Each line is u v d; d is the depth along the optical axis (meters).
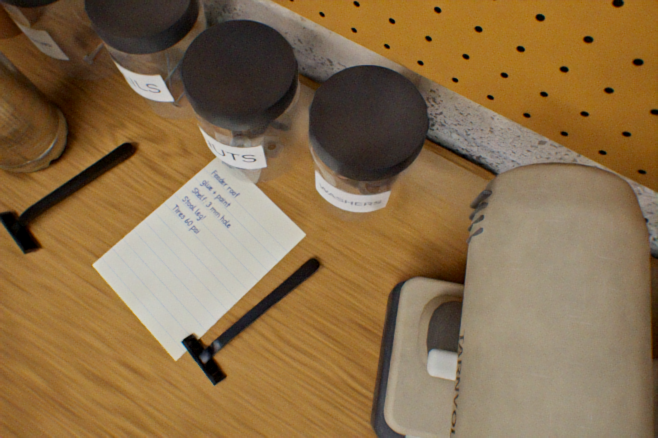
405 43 0.317
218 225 0.407
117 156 0.416
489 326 0.162
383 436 0.327
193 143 0.432
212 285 0.392
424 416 0.304
